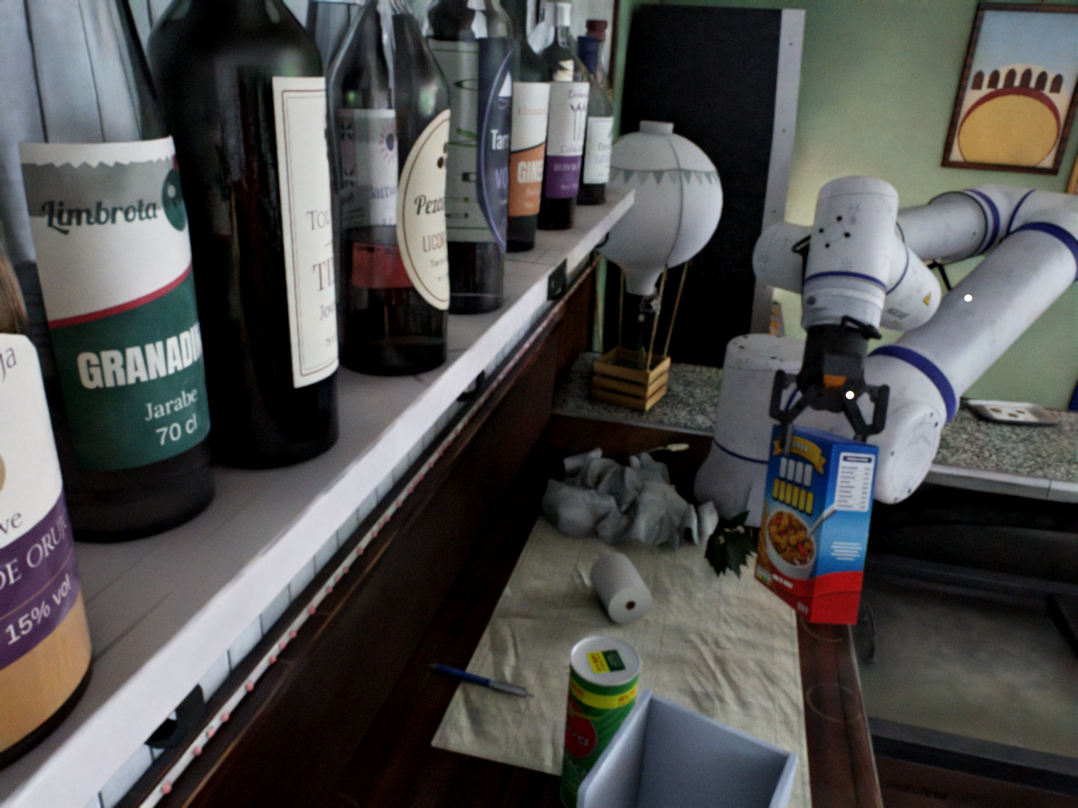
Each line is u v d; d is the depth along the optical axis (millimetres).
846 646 1075
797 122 2787
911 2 2584
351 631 812
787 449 999
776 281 1230
